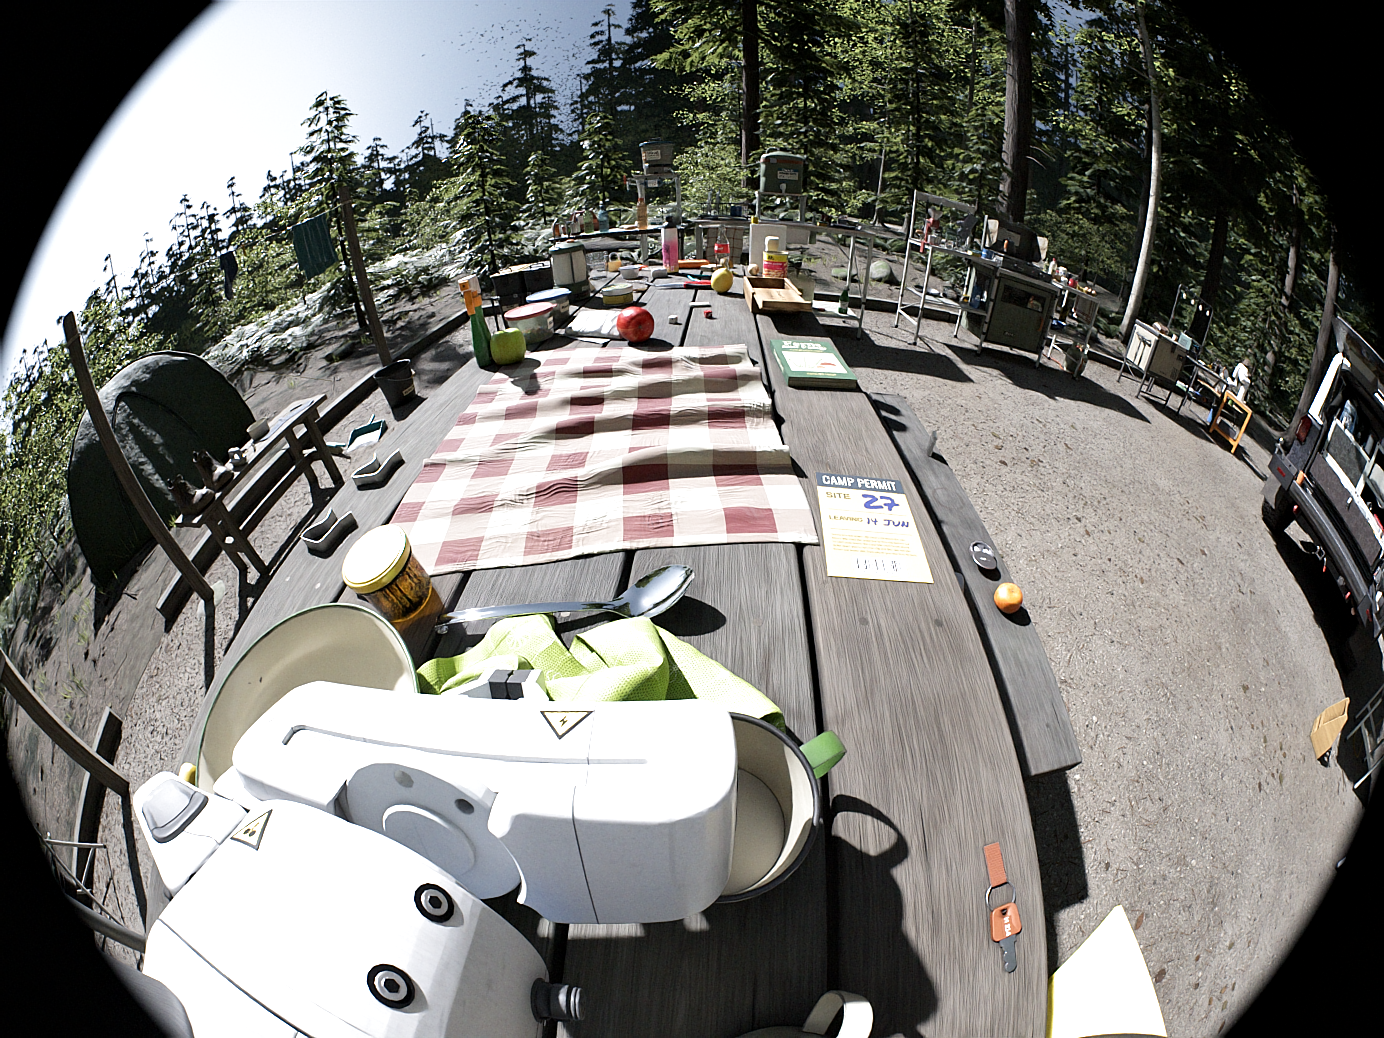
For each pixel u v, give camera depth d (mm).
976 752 241
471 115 3641
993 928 151
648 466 459
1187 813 557
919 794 227
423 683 249
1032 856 180
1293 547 1261
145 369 1423
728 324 871
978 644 304
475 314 690
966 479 1722
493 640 308
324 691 140
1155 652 996
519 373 711
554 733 136
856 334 3140
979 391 2454
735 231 2494
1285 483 1029
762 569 370
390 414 2390
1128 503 1620
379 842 56
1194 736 723
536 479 469
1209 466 2055
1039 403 2417
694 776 108
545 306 828
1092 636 1094
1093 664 1018
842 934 171
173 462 1677
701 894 101
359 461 1985
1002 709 261
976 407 2267
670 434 530
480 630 327
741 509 419
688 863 96
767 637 321
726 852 107
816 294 3795
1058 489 1686
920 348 2997
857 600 343
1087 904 521
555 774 119
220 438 2171
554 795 94
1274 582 1073
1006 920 152
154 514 871
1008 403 2357
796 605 342
